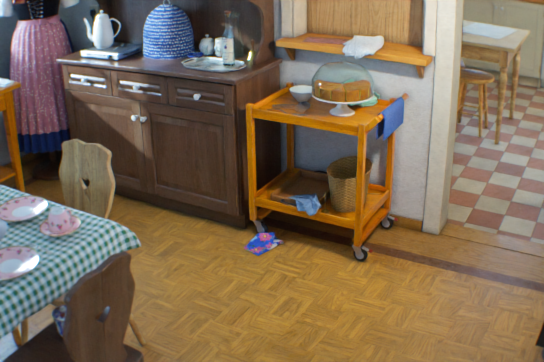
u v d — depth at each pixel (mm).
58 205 2243
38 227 2115
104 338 1782
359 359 2640
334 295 3066
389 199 3567
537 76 6038
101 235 2069
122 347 1893
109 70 3636
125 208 3891
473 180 4185
